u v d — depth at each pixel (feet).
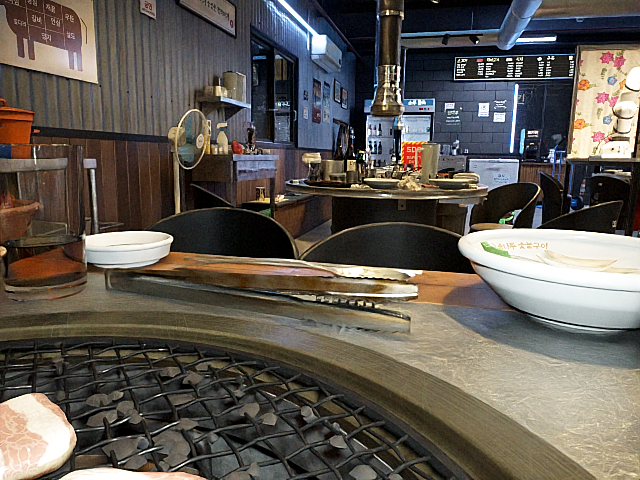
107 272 1.157
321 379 0.682
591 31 23.815
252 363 0.748
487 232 1.239
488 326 0.955
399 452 0.520
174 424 0.567
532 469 0.476
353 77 30.277
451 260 3.116
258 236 3.994
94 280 1.255
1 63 6.204
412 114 28.505
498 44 21.256
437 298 1.140
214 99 11.008
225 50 12.478
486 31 20.930
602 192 15.119
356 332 0.912
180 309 1.031
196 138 8.777
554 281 0.835
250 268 1.414
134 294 1.136
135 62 8.923
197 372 0.704
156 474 0.432
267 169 11.741
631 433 0.582
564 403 0.654
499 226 9.493
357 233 3.295
